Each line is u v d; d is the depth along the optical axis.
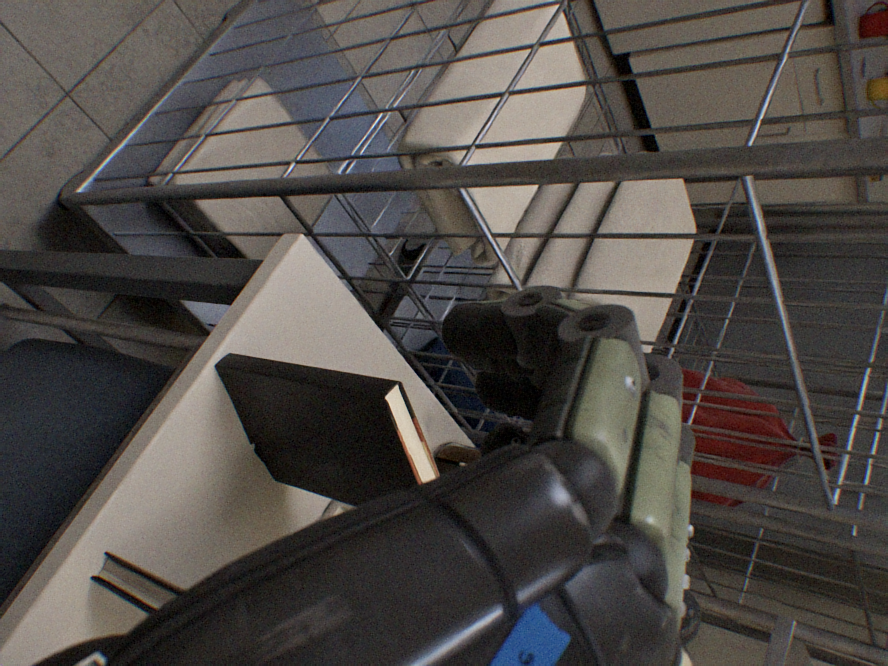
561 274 1.149
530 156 1.135
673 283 1.266
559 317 0.140
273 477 0.776
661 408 0.140
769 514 3.018
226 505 0.736
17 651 0.596
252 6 1.582
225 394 0.723
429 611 0.090
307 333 0.796
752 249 1.591
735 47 2.780
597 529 0.103
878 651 1.166
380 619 0.089
